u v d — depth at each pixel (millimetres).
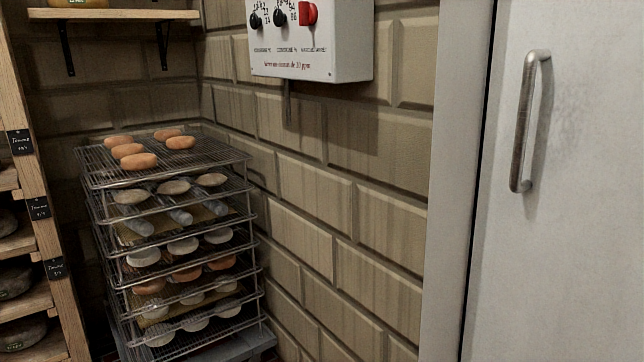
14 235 1383
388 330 1042
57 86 1574
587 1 656
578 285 765
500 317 928
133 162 1250
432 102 771
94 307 1867
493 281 924
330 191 1130
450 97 792
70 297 1418
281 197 1393
